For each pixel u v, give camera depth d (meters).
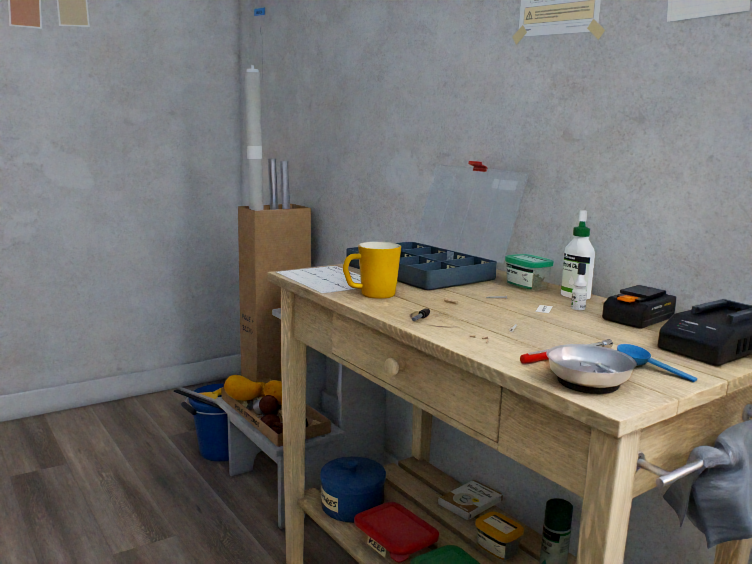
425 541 1.352
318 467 1.838
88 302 2.488
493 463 1.681
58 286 2.417
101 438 2.290
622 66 1.264
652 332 1.109
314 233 2.291
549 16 1.388
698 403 0.863
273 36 2.381
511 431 0.961
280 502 1.791
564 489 1.498
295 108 2.306
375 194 1.973
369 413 1.902
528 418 0.931
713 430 0.959
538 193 1.469
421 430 1.773
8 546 1.686
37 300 2.385
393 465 1.763
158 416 2.477
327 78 2.119
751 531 0.847
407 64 1.787
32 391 2.422
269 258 2.162
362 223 2.046
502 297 1.302
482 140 1.591
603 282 1.355
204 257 2.713
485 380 0.992
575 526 1.482
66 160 2.347
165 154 2.540
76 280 2.448
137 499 1.927
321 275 1.455
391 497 1.610
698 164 1.163
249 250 2.164
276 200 2.246
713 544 0.870
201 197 2.655
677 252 1.215
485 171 1.552
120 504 1.898
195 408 2.127
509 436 0.966
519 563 1.372
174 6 2.447
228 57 2.601
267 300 2.189
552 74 1.401
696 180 1.169
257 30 2.478
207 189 2.662
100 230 2.461
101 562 1.642
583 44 1.329
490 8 1.522
